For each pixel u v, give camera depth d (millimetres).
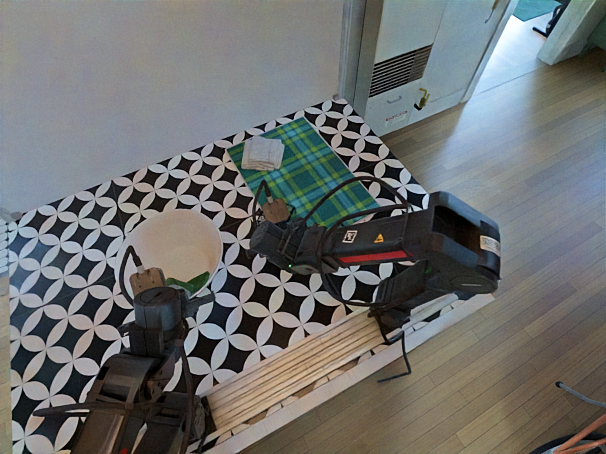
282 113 1102
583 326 1425
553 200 1782
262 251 554
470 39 1756
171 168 1005
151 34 725
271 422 647
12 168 813
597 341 1390
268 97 1020
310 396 670
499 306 1484
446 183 1863
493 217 1735
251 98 993
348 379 685
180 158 1026
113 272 826
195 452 621
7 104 697
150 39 732
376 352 709
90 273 826
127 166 976
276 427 642
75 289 804
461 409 1274
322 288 789
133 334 417
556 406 1267
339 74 1073
